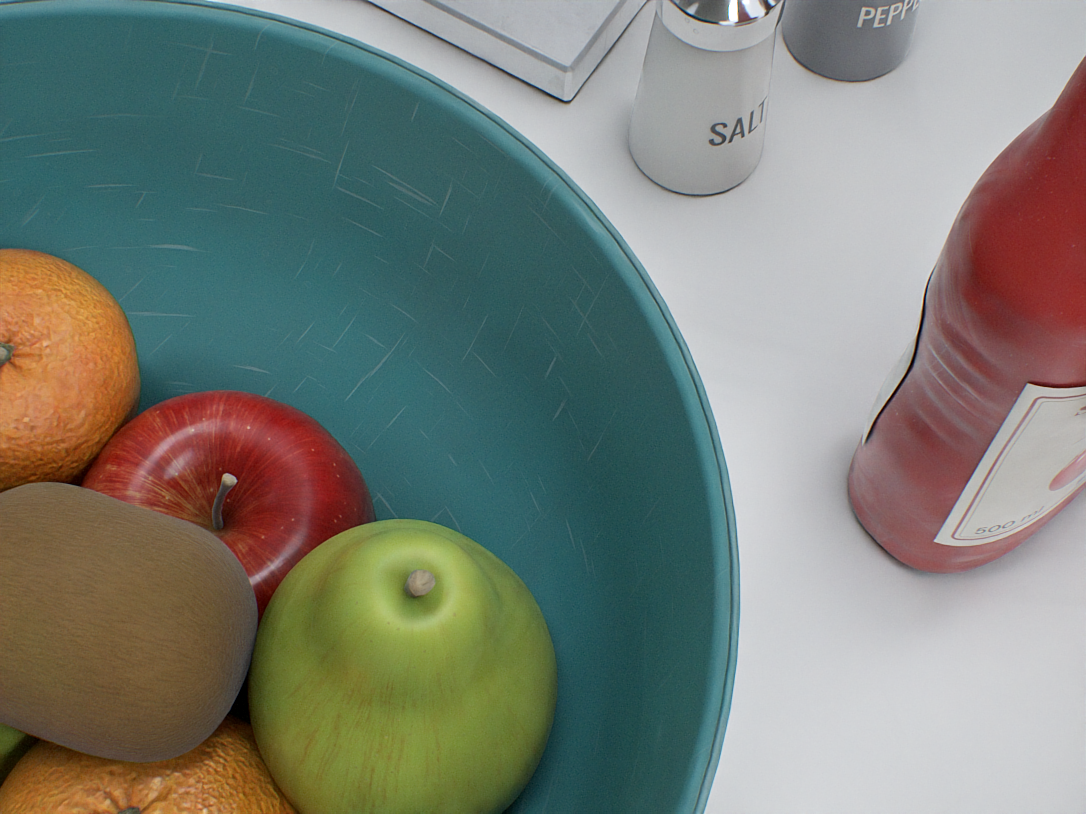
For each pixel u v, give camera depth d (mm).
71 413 392
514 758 347
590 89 524
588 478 390
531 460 409
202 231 433
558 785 376
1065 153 322
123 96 408
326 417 444
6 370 391
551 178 371
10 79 402
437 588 310
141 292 442
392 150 398
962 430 390
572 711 383
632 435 369
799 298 491
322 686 328
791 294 492
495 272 398
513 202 382
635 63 529
